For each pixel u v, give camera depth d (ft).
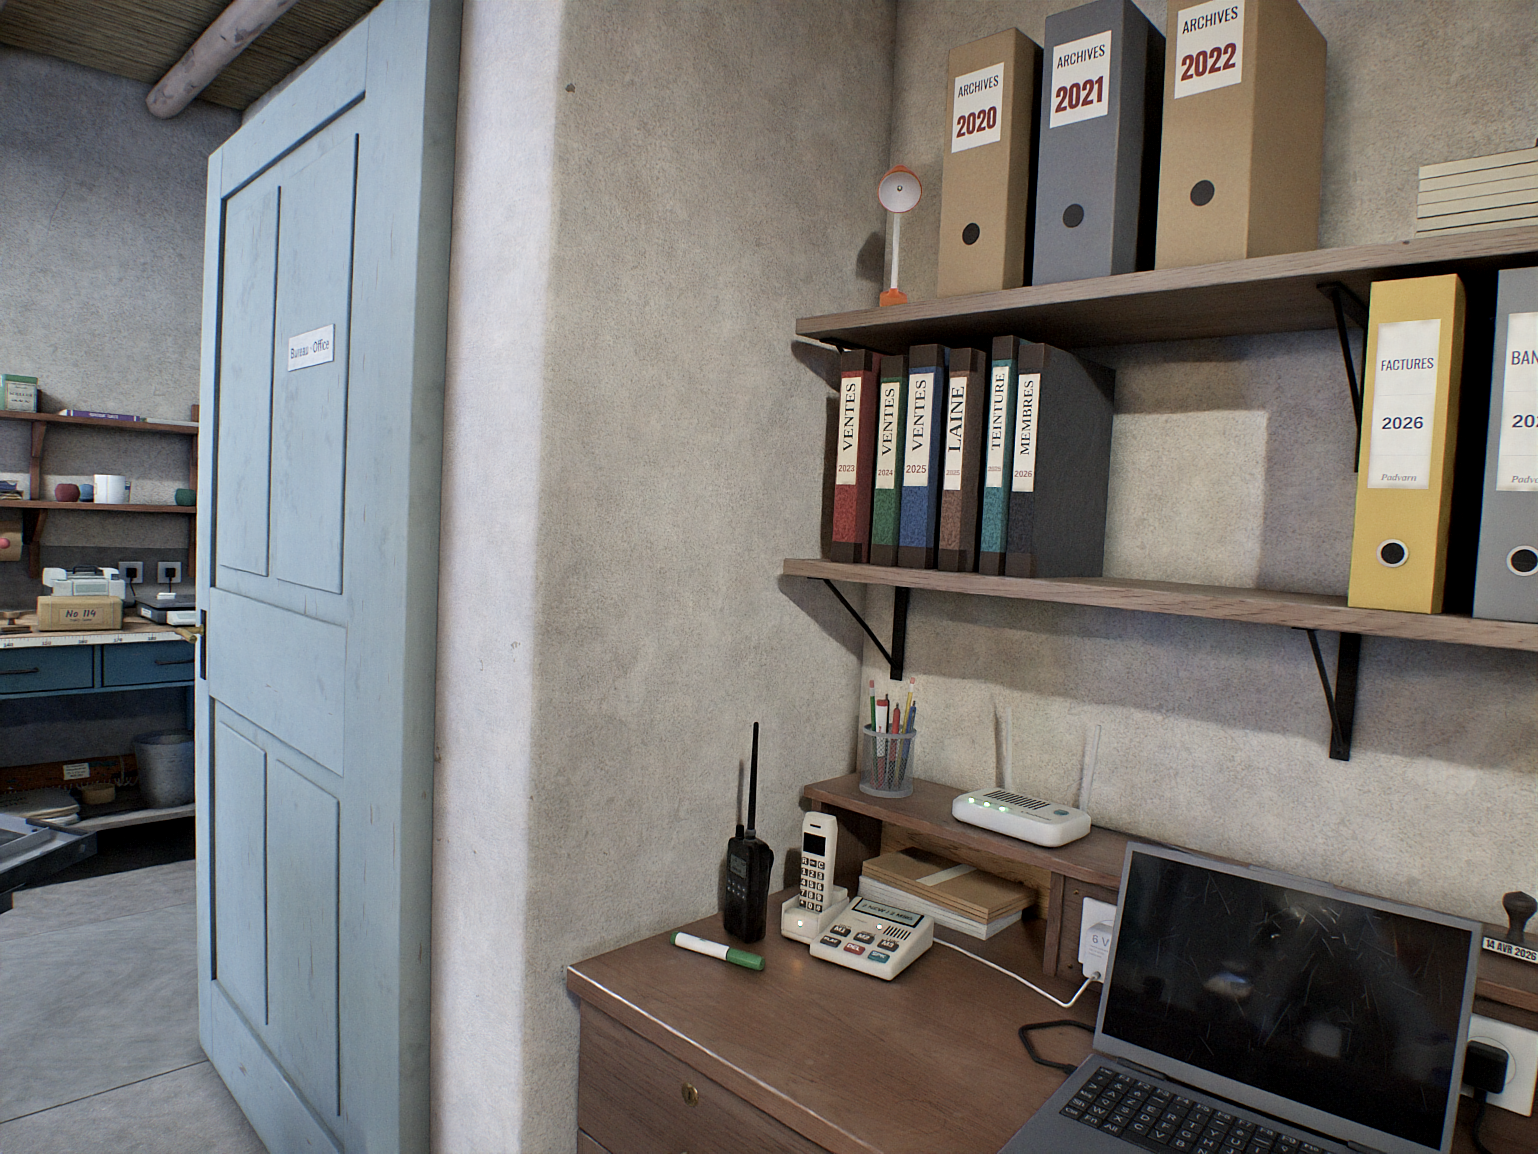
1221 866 3.198
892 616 5.305
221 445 6.679
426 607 4.340
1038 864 3.998
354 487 4.822
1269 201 3.343
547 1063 4.062
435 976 4.468
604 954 4.005
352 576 4.847
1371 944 2.884
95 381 11.638
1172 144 3.385
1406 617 2.870
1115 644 4.438
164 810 10.840
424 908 4.442
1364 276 3.018
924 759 5.175
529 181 3.846
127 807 10.847
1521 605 2.690
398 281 4.288
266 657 5.855
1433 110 3.519
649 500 4.235
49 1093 6.526
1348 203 3.733
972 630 4.960
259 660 5.956
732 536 4.621
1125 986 3.291
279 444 5.718
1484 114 3.405
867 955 3.963
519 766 3.932
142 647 10.266
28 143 10.881
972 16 4.897
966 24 4.923
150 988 8.110
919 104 5.135
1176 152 3.376
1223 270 3.229
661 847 4.450
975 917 4.311
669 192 4.176
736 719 4.745
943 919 4.475
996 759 4.874
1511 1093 2.876
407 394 4.230
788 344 4.802
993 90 3.871
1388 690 3.668
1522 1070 2.857
